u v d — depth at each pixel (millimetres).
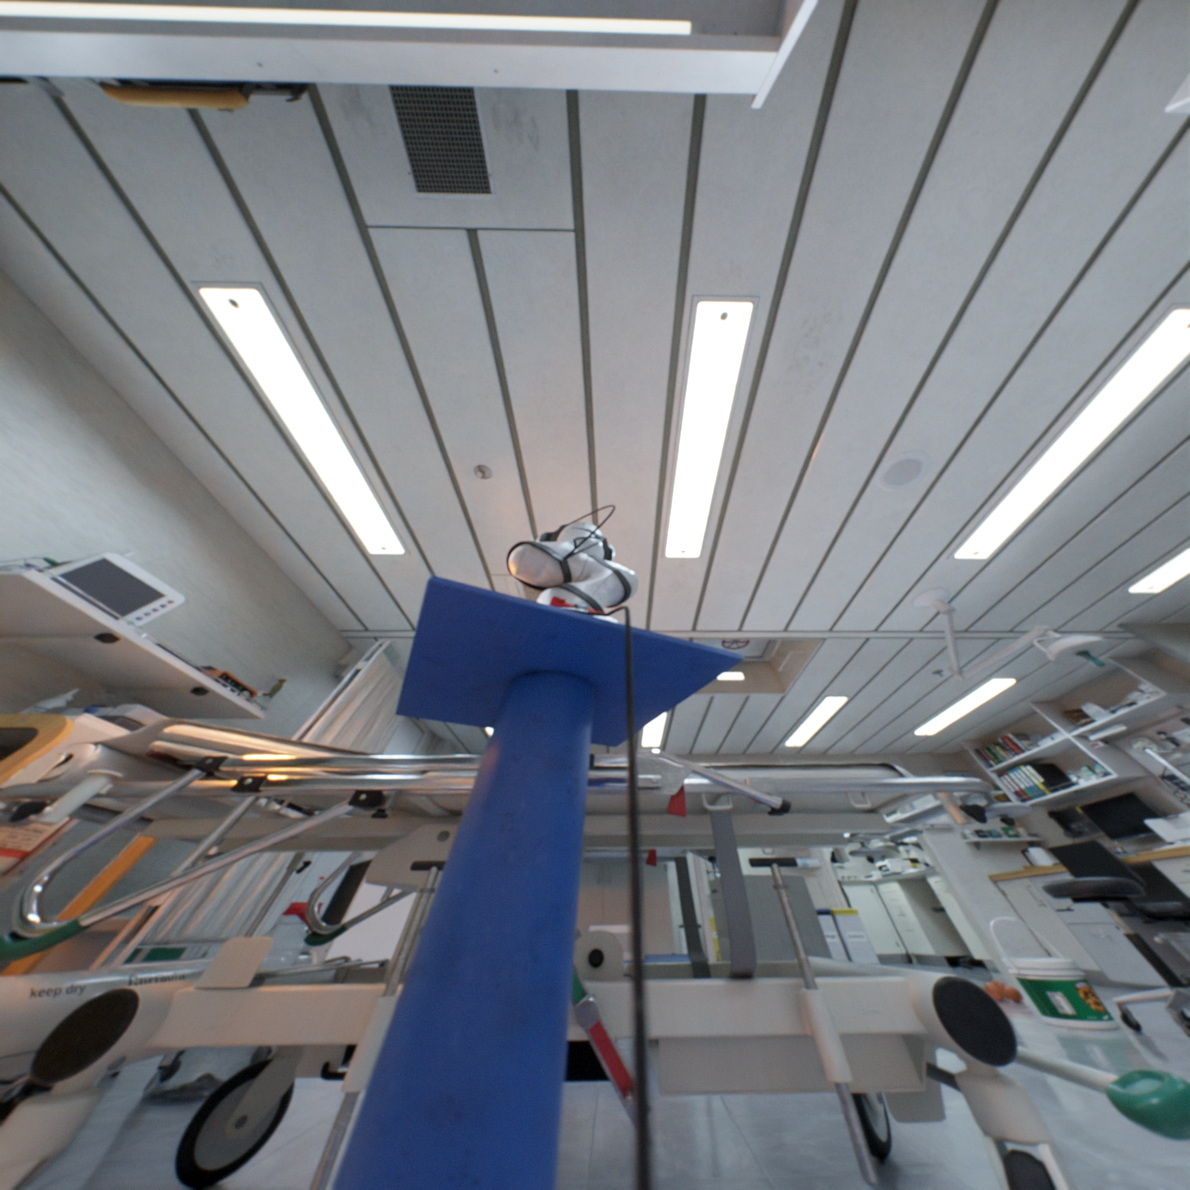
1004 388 1404
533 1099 191
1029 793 3358
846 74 880
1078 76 885
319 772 766
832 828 813
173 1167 671
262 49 606
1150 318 1240
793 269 1139
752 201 1032
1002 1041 459
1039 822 3507
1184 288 1182
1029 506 1769
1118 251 1116
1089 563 2077
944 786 716
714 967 834
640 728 561
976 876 3288
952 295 1190
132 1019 470
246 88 717
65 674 1256
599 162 977
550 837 290
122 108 907
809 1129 772
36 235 1076
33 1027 526
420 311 1208
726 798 738
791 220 1071
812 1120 808
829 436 1527
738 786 671
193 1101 939
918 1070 500
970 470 1647
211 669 1468
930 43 850
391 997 492
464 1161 168
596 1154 695
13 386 1146
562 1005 228
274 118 920
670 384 1390
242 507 1754
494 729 388
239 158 967
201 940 1163
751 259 1122
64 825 912
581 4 594
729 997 525
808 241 1093
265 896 1373
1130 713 2725
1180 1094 385
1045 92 902
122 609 1206
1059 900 2777
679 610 2349
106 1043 450
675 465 1608
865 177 1001
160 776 916
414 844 749
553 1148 189
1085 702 3165
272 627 2005
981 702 3352
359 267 1127
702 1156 685
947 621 2228
